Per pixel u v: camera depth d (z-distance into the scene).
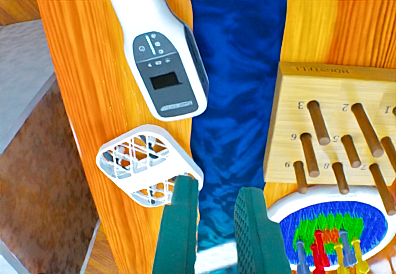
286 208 0.514
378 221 0.521
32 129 0.691
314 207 0.528
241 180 0.513
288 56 0.377
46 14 0.368
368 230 0.541
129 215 0.598
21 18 1.171
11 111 0.664
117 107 0.446
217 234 0.611
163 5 0.307
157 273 0.108
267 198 0.535
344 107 0.373
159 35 0.314
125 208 0.585
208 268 0.696
